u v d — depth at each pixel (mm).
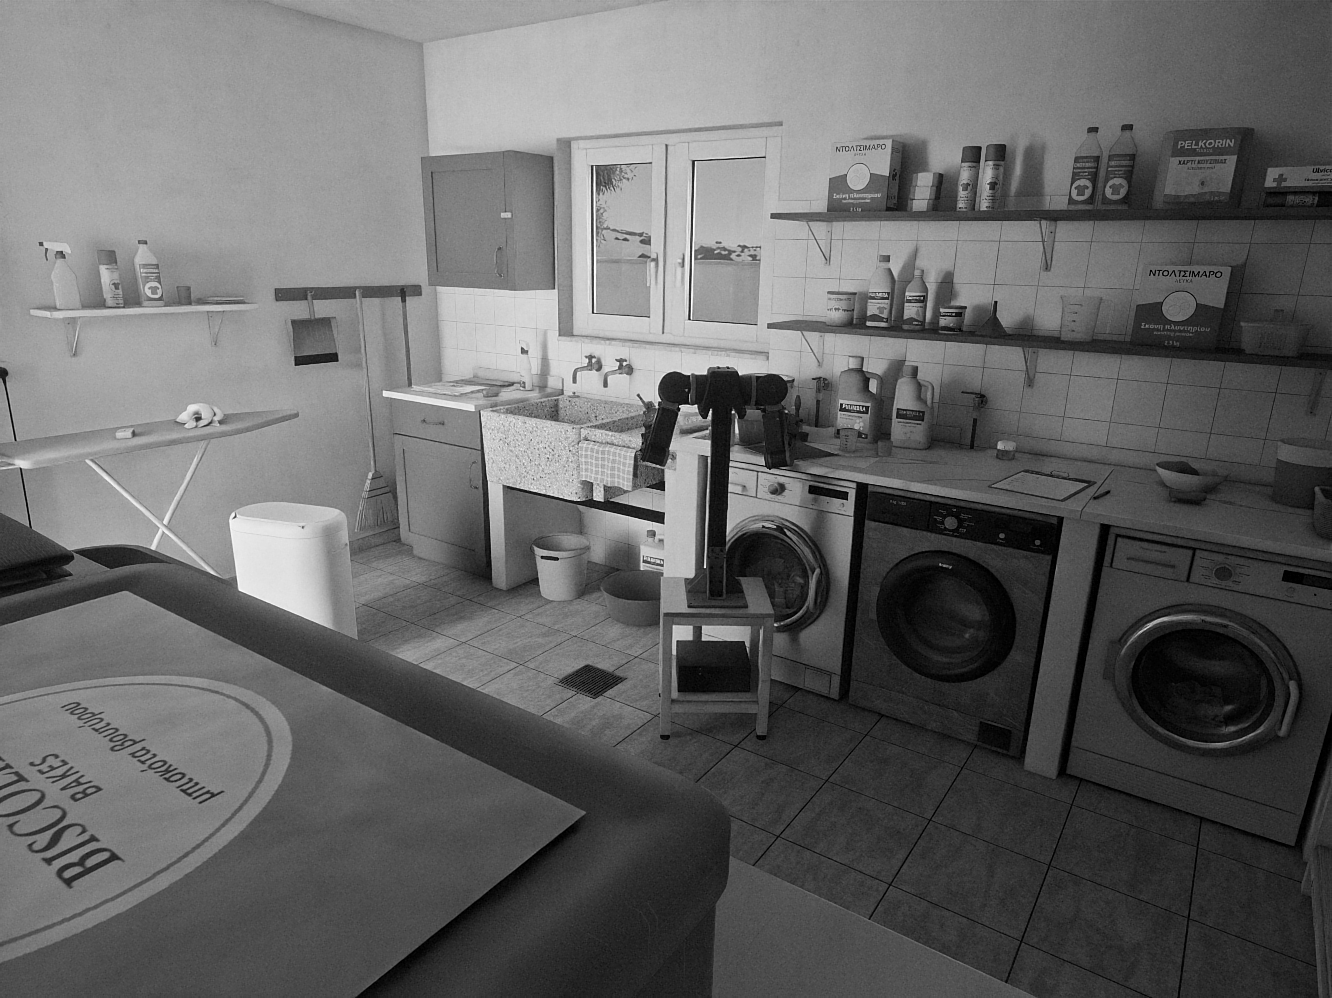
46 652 241
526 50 4019
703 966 179
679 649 2985
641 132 3786
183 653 242
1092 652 2580
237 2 3598
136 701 216
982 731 2839
